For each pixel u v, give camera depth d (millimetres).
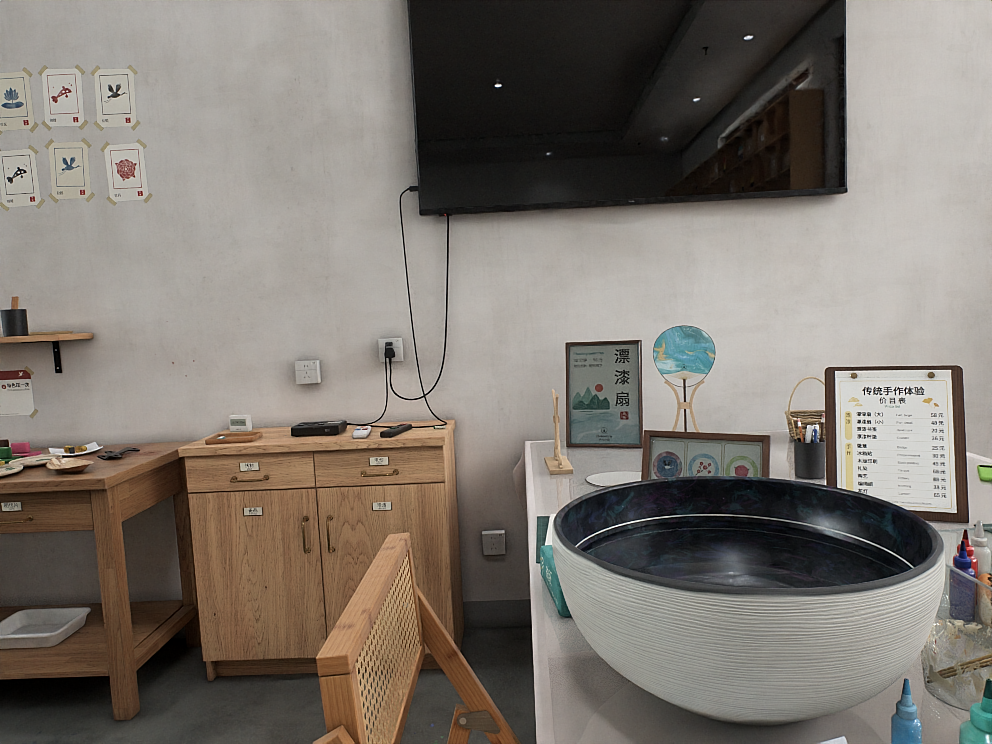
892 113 2493
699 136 2453
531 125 2464
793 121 2441
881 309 2555
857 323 2562
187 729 2111
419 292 2591
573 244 2562
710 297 2567
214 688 2344
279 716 2157
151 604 2665
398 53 2516
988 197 2511
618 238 2556
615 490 1026
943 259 2534
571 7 2425
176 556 2706
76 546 2713
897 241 2532
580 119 2458
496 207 2491
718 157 2458
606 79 2444
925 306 2551
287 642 2355
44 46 2544
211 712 2198
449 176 2487
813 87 2429
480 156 2478
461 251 2574
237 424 2567
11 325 2502
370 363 2620
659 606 669
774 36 2417
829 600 626
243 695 2290
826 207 2528
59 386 2657
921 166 2507
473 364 2611
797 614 626
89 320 2631
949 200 2515
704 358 2232
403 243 2529
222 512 2320
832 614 627
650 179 2471
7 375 2658
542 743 766
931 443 1470
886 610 639
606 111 2453
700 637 654
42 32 2540
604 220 2551
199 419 2655
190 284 2610
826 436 1554
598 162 2470
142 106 2555
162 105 2553
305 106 2541
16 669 2196
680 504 1062
